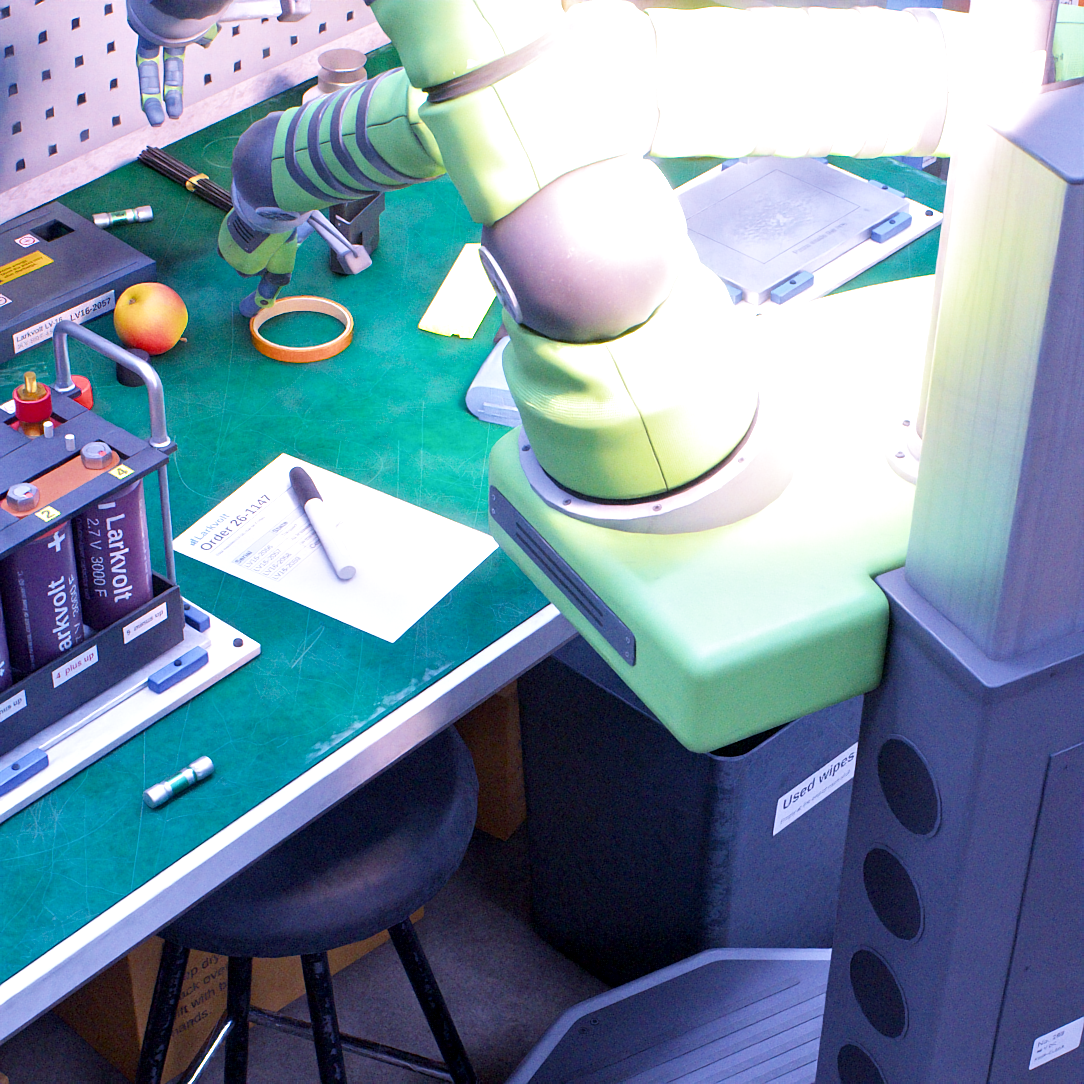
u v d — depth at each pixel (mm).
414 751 2113
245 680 1891
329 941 2004
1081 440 1520
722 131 1683
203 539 2008
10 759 1785
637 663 1639
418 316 2264
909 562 1645
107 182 2397
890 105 1692
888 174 2517
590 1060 2398
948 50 1695
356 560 2004
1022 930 1771
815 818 2678
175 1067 2671
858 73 1683
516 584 1998
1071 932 1809
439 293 2281
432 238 2362
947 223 1627
